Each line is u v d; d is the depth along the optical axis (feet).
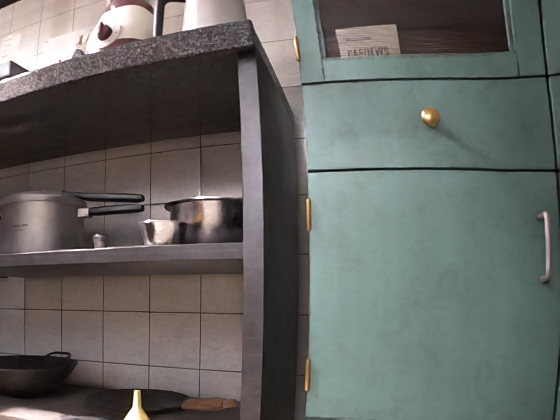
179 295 4.172
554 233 1.760
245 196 2.457
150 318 4.299
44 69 2.920
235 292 3.948
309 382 2.365
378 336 2.205
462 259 2.000
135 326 4.367
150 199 4.287
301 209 3.688
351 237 2.261
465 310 1.997
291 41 3.655
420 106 2.057
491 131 1.888
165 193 4.220
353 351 2.263
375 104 2.169
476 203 1.953
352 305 2.265
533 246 1.816
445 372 2.044
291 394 3.478
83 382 4.628
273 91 2.843
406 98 2.089
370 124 2.189
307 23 2.303
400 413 2.148
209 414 3.446
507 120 1.842
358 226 2.243
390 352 2.177
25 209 3.560
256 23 3.786
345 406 2.279
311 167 2.342
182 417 3.360
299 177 3.687
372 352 2.219
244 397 2.472
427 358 2.089
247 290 2.461
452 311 2.029
